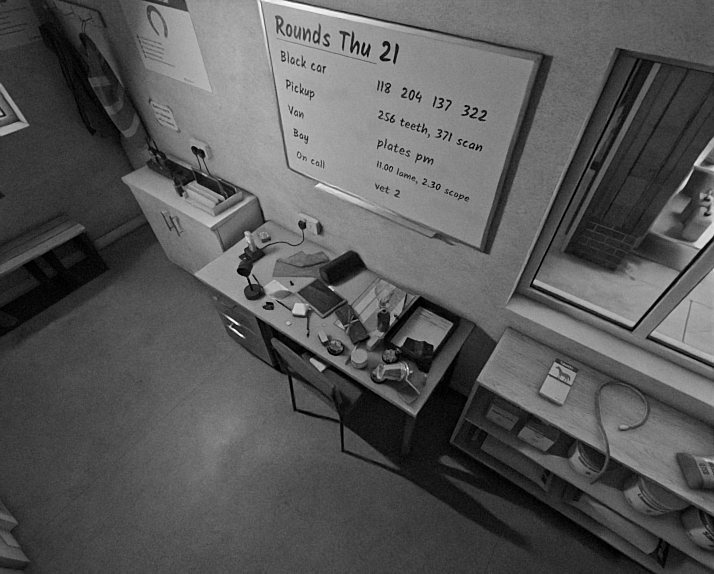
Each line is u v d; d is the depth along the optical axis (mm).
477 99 1315
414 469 2293
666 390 1635
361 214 2050
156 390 2612
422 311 2118
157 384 2641
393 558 2010
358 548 2037
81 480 2244
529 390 1714
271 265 2346
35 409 2520
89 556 2007
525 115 1271
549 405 1669
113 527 2092
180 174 2634
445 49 1273
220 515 2132
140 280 3259
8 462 2306
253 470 2285
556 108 1206
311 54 1585
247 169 2401
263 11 1588
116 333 2910
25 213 2922
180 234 2745
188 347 2834
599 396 1687
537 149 1317
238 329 2552
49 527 2090
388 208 1889
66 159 2984
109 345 2841
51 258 3071
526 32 1127
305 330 2038
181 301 3114
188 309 3062
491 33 1179
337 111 1693
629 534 1926
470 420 2037
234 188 2425
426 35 1275
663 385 1628
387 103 1525
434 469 2294
